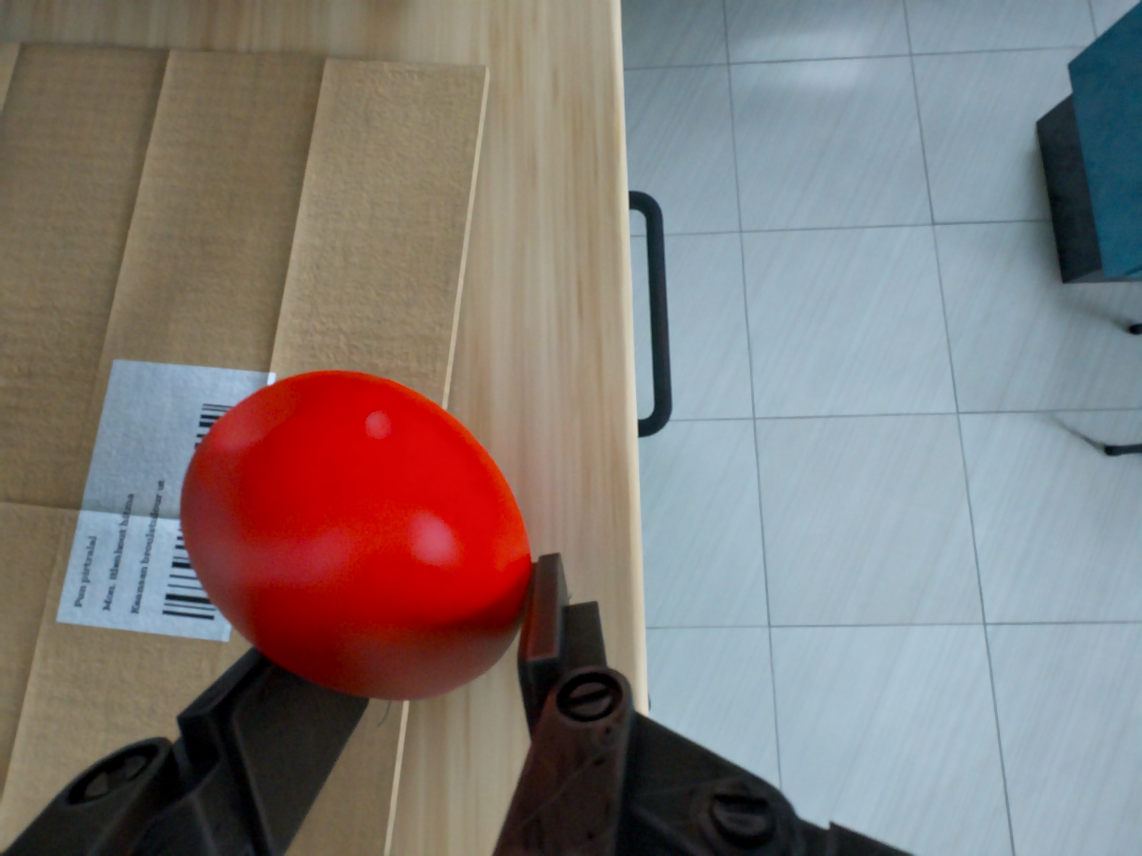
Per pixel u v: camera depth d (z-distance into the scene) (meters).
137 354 0.134
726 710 0.952
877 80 1.119
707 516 1.003
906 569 0.975
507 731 0.122
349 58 0.149
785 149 1.104
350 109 0.142
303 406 0.064
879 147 1.096
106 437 0.131
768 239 1.077
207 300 0.135
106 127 0.144
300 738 0.084
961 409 1.012
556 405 0.132
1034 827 0.905
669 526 1.003
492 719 0.122
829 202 1.083
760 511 1.002
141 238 0.139
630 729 0.057
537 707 0.069
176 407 0.132
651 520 1.006
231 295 0.135
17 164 0.143
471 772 0.121
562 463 0.130
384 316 0.133
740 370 1.040
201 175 0.141
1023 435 1.001
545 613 0.080
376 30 0.150
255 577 0.059
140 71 0.146
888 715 0.940
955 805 0.915
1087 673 0.937
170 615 0.124
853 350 1.037
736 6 1.157
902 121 1.103
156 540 0.127
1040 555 0.969
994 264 1.051
